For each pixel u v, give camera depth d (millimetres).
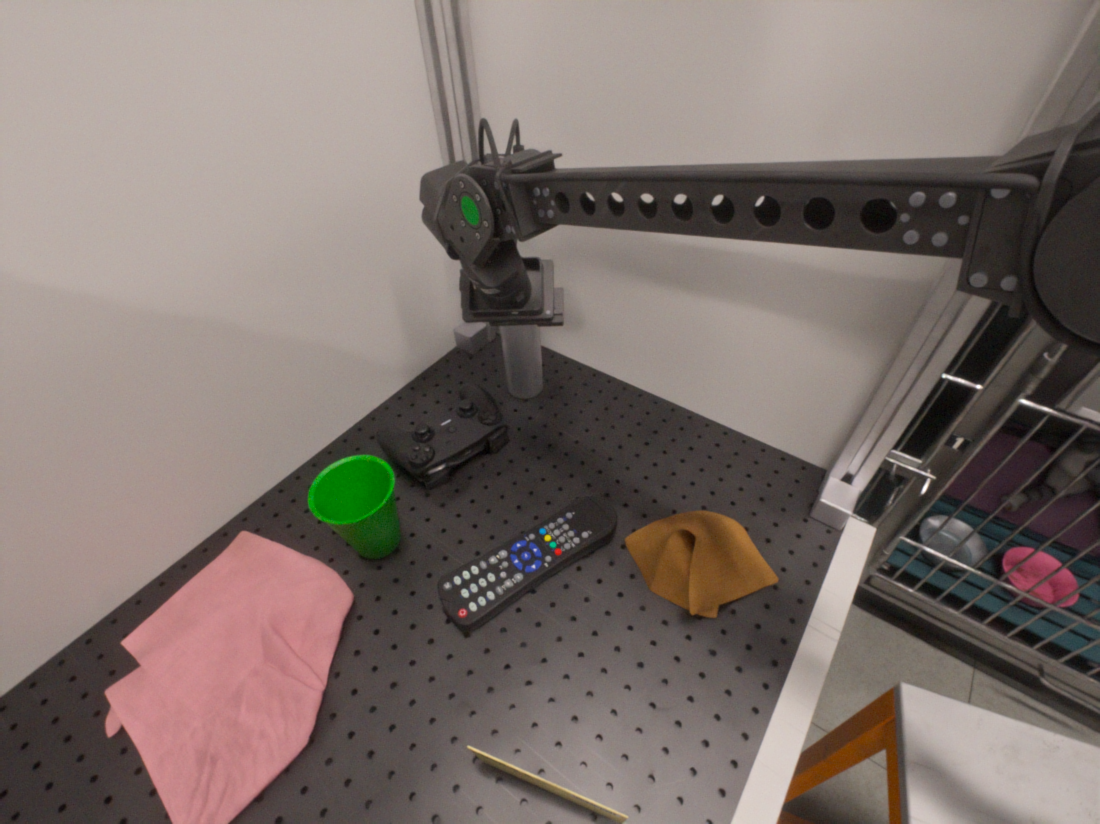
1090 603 1100
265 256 535
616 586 562
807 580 563
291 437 654
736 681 495
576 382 783
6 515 444
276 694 476
